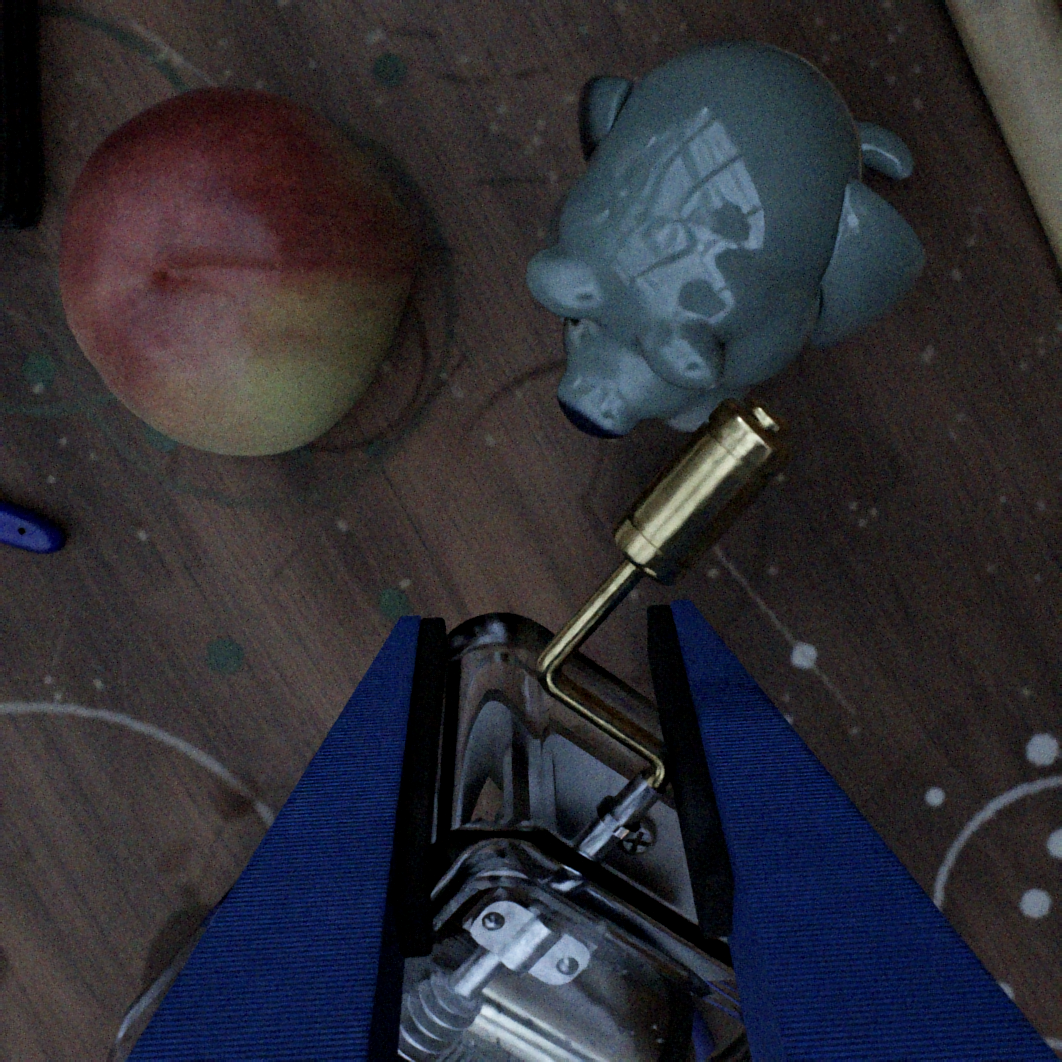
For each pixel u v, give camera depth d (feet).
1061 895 1.128
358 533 1.101
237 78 1.068
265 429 0.913
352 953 0.224
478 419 1.092
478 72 1.067
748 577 1.104
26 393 1.091
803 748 0.274
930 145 1.072
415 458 1.095
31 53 1.045
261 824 1.124
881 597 1.105
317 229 0.847
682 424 0.809
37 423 1.093
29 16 1.040
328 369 0.903
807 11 1.062
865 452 1.094
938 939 0.221
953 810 1.121
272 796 1.121
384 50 1.066
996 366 1.088
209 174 0.831
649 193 0.705
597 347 0.767
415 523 1.100
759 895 0.233
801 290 0.731
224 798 1.122
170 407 0.888
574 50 1.066
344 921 0.231
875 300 0.767
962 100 1.068
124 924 1.132
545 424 1.093
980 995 0.209
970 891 1.128
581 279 0.732
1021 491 1.097
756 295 0.711
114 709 1.115
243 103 0.868
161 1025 0.210
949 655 1.109
